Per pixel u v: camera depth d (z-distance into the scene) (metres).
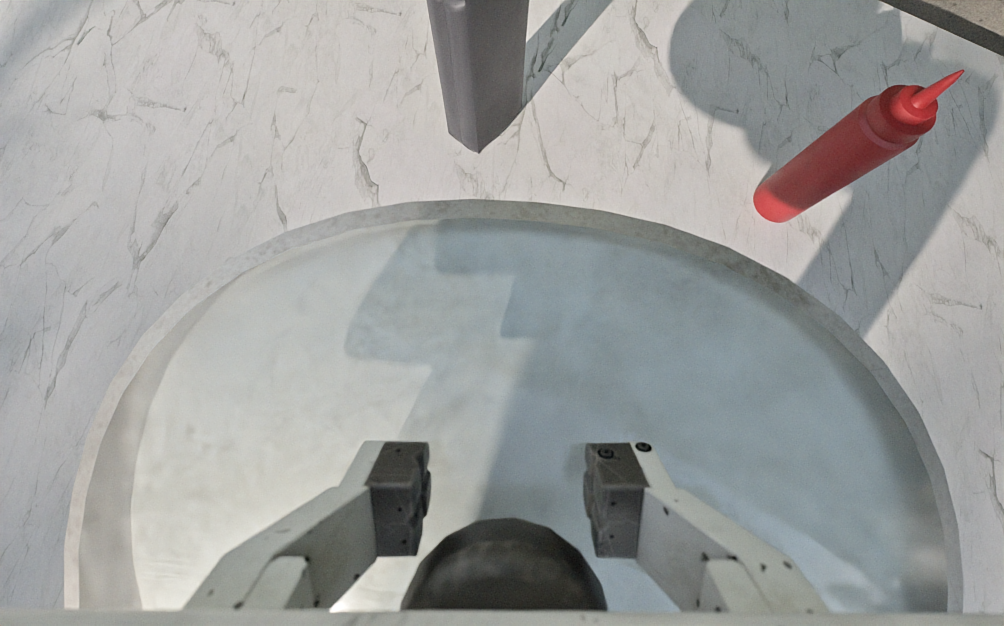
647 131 0.523
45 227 0.468
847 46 0.564
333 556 0.074
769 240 0.495
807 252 0.493
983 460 0.445
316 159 0.498
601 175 0.507
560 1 0.564
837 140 0.379
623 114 0.527
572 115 0.524
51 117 0.499
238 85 0.518
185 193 0.483
